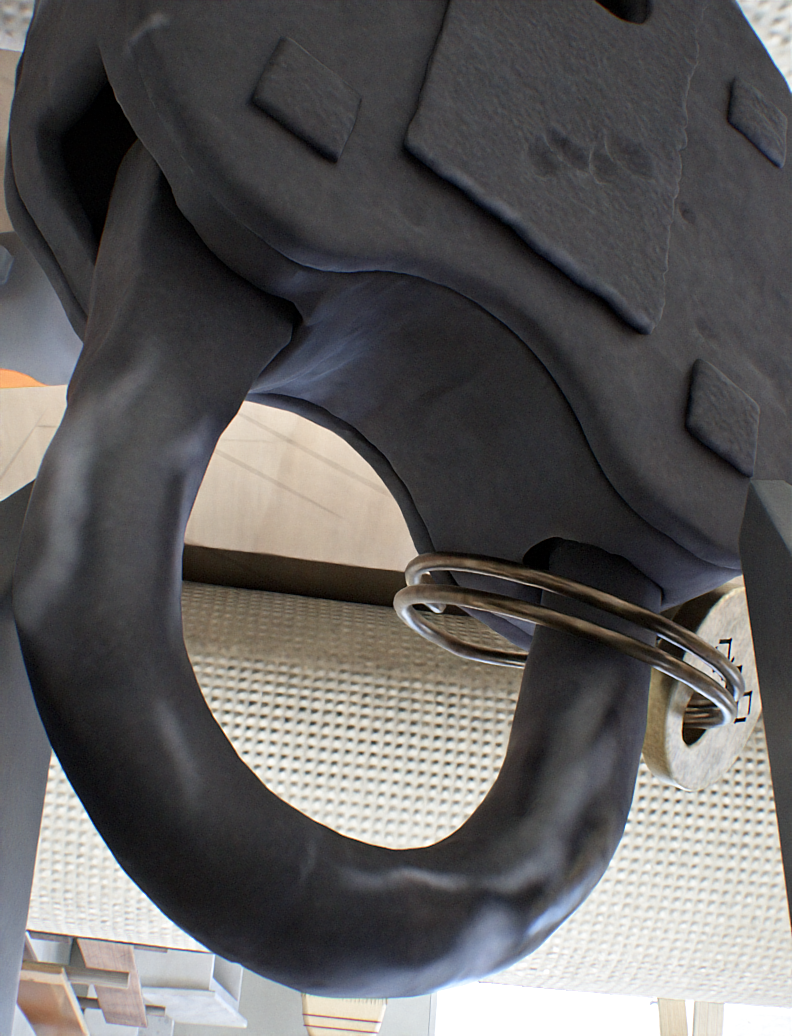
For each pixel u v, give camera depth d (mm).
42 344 172
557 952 257
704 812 253
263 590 288
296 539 269
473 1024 5026
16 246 175
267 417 234
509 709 257
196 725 83
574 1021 4861
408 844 248
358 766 248
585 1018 4804
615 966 260
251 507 260
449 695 257
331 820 247
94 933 264
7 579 88
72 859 247
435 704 255
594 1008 4652
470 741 253
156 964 3811
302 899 83
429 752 251
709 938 256
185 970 3794
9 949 86
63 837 245
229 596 272
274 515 262
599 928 254
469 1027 5081
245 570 282
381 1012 4049
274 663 256
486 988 4494
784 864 92
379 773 249
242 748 247
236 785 83
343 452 241
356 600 289
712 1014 3212
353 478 248
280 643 260
